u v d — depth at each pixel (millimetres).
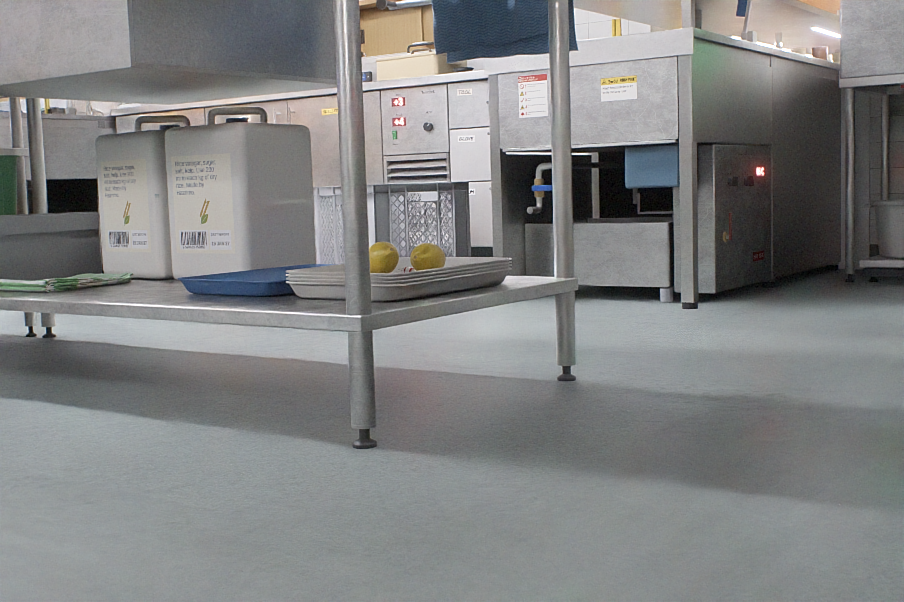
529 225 3753
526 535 1215
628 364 2325
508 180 3681
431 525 1262
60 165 5617
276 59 2234
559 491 1384
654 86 3266
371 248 1951
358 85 1599
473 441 1671
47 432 1838
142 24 1958
